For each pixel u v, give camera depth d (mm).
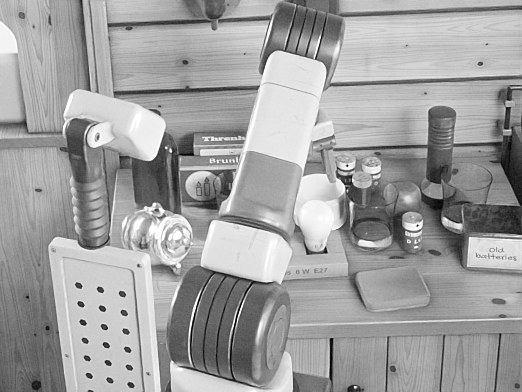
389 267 1774
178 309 1224
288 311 1266
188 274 1251
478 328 1659
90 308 1172
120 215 1949
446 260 1781
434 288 1721
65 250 1144
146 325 1150
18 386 2390
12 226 2203
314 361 1712
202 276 1246
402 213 1851
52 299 2282
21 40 2019
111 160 2084
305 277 1760
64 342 1205
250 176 1285
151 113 1117
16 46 2096
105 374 1208
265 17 1977
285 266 1278
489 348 1691
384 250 1814
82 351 1205
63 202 2174
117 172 2076
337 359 1709
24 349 2344
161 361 1409
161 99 2037
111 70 2014
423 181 1987
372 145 2068
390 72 1999
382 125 2048
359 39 1972
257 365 1189
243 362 1192
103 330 1180
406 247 1803
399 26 1958
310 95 1338
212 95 2032
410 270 1738
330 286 1741
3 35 2144
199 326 1210
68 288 1171
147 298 1133
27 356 2352
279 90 1339
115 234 1899
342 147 2076
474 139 2056
